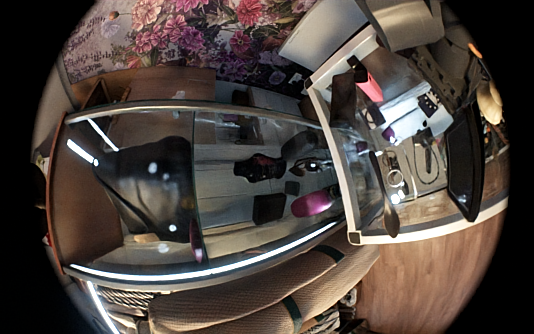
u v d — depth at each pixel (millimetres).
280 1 469
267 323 179
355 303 778
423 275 379
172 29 456
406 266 556
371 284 788
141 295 207
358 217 300
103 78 385
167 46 561
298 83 1321
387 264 719
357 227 287
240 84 1188
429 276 321
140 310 166
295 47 815
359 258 374
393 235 190
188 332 99
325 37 720
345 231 488
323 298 275
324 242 456
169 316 106
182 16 399
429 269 353
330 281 301
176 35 516
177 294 161
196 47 683
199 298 169
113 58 332
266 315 196
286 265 309
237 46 791
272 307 218
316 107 372
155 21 324
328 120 355
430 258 386
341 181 320
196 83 804
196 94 775
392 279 624
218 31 621
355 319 760
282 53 861
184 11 370
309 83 382
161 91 645
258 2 463
